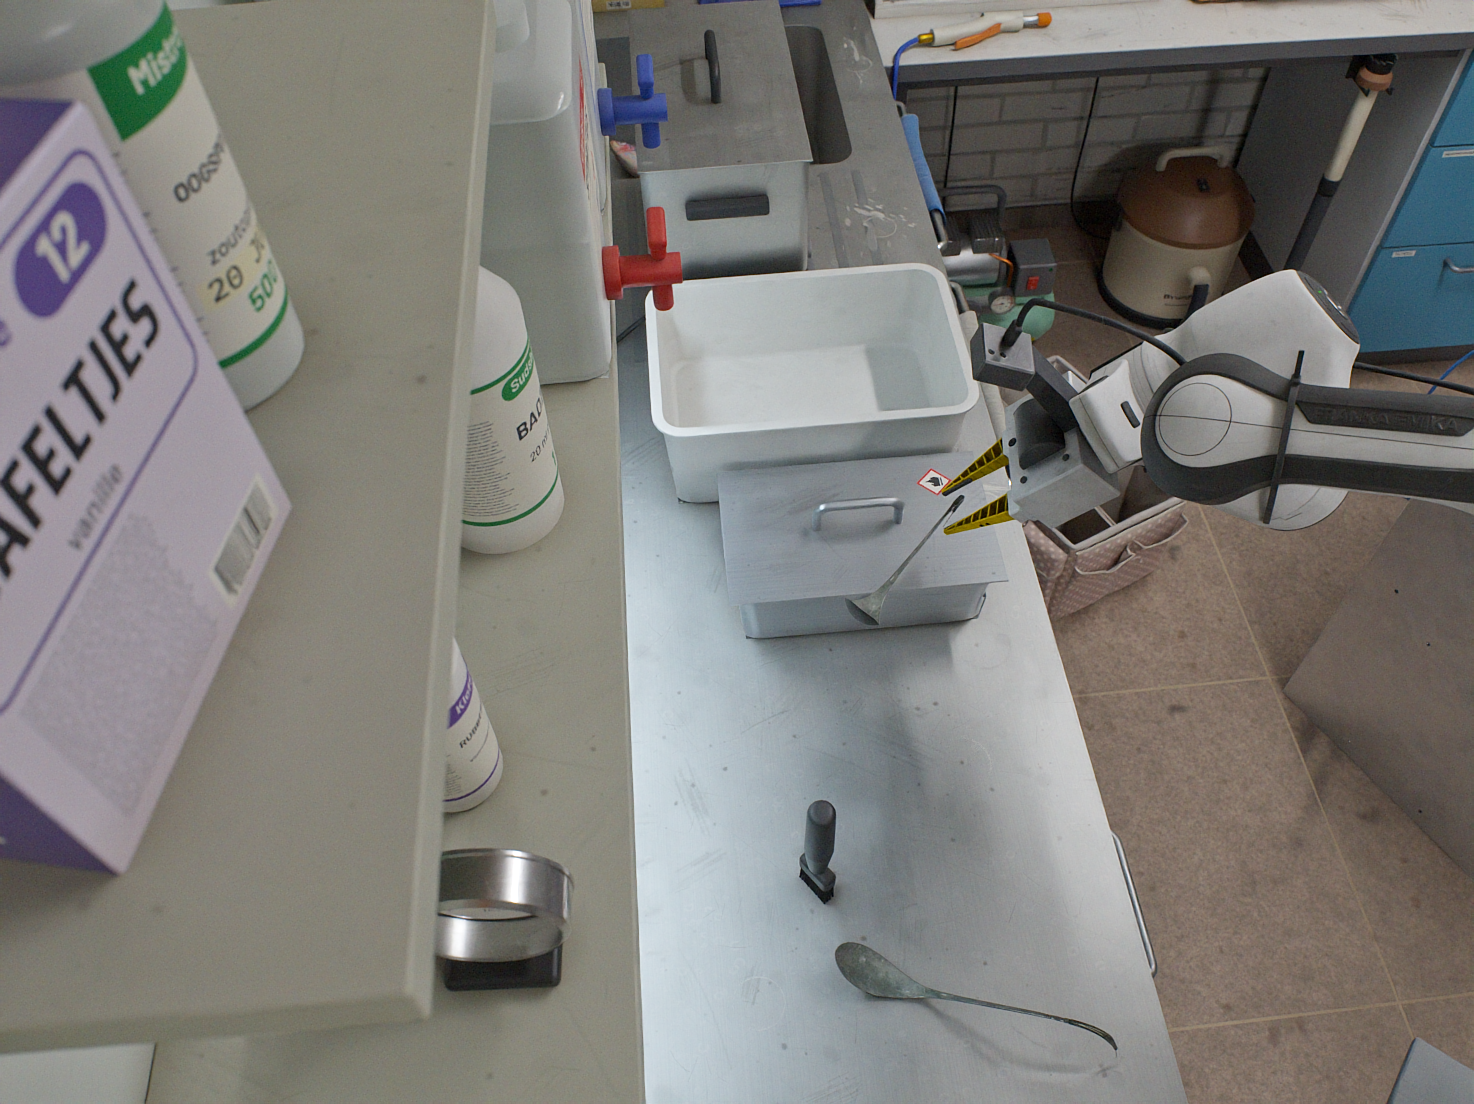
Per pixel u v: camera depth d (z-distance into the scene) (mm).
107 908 310
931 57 1887
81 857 307
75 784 291
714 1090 933
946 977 981
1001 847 1048
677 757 1110
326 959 301
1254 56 1912
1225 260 2593
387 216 483
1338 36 1901
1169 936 1891
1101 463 938
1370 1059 1767
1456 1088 922
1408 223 2232
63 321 271
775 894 1028
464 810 669
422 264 464
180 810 327
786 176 1243
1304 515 823
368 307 450
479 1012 604
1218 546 2354
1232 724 2116
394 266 464
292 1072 588
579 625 745
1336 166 2089
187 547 332
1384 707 1938
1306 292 807
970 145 2765
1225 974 1852
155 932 306
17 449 261
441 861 553
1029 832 1055
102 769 302
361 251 470
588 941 625
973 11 1964
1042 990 972
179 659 333
